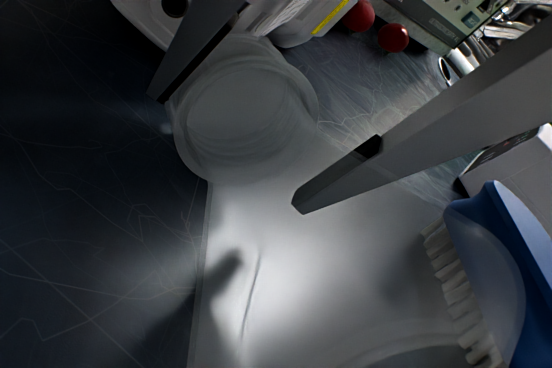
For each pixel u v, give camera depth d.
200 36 0.143
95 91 0.166
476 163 0.415
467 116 0.136
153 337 0.123
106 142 0.155
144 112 0.177
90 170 0.143
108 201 0.140
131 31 0.204
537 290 0.211
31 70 0.152
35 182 0.128
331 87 0.328
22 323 0.104
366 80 0.395
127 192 0.148
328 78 0.336
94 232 0.131
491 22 0.989
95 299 0.119
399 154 0.149
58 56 0.164
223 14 0.137
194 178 0.173
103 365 0.110
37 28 0.166
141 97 0.181
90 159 0.146
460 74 0.744
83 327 0.113
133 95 0.179
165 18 0.182
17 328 0.103
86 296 0.118
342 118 0.307
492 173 0.371
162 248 0.143
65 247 0.122
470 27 0.631
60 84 0.157
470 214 0.256
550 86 0.125
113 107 0.167
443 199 0.341
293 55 0.317
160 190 0.158
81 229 0.129
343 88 0.344
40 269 0.114
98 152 0.150
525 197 0.366
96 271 0.124
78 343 0.110
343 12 0.309
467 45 0.822
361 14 0.433
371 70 0.425
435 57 0.709
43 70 0.156
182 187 0.166
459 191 0.379
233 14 0.136
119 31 0.198
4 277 0.108
